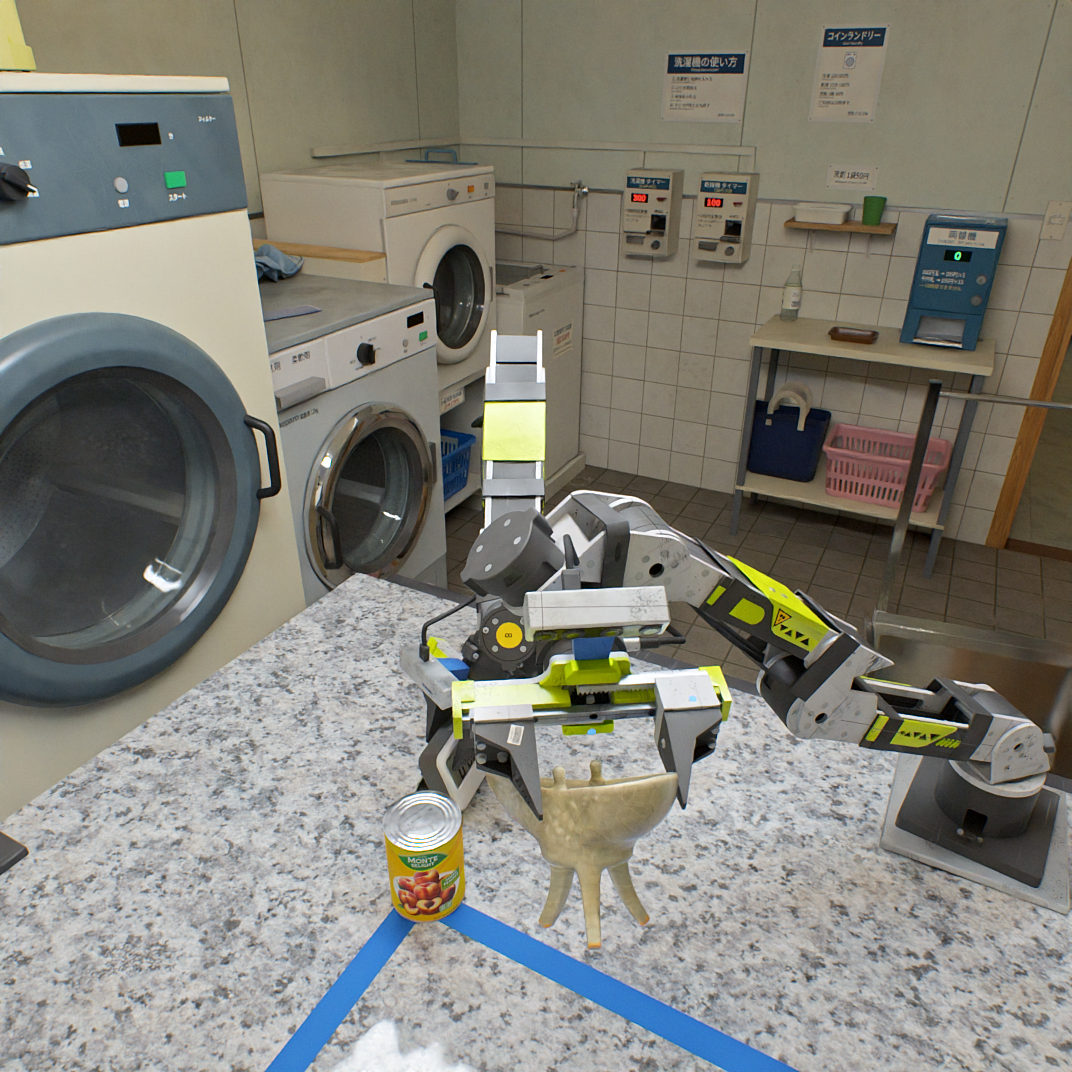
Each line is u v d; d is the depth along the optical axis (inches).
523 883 33.89
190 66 91.36
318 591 80.60
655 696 22.02
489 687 22.10
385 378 82.67
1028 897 33.18
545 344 129.94
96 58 81.91
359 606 51.91
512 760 20.45
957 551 127.10
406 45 122.38
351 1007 29.26
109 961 30.74
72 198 45.40
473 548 24.24
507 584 22.89
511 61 130.29
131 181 48.29
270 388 62.28
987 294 106.90
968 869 34.13
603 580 23.23
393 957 30.97
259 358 60.62
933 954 31.24
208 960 30.81
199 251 53.87
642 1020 28.93
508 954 31.10
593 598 20.51
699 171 124.58
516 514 23.80
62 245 45.72
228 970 30.46
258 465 60.48
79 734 53.83
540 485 36.26
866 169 114.51
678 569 23.93
